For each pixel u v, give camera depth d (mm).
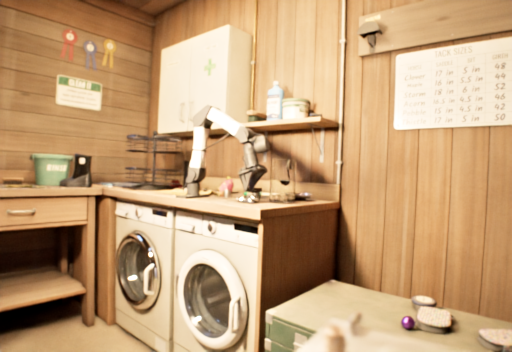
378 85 1603
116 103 2686
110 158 2667
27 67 2159
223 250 1461
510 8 1224
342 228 1718
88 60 2484
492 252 1286
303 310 1173
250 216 1237
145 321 1839
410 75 1496
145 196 1708
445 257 1401
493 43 1279
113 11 2615
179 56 2271
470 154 1345
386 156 1576
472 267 1332
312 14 1849
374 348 373
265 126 1839
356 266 1665
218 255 1449
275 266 1312
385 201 1578
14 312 2125
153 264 1722
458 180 1373
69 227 2442
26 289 1929
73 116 2424
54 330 1937
